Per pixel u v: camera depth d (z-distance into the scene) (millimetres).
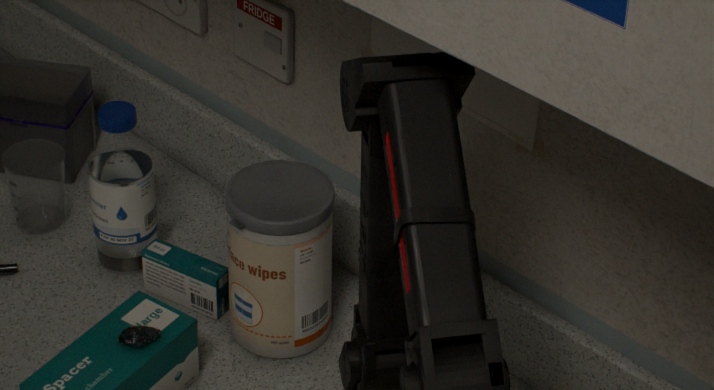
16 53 1989
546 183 1419
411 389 1086
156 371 1436
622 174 1345
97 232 1620
